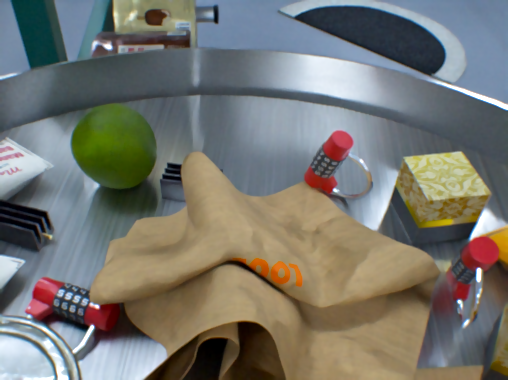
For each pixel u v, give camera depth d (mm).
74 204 456
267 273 338
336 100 573
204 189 365
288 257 354
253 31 2341
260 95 589
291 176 486
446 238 430
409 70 2127
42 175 482
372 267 368
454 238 431
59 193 465
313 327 371
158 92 581
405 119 554
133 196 464
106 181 436
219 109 560
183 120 545
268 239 356
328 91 569
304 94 579
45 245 423
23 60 2136
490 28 2402
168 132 530
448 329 374
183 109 559
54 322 373
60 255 416
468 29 2390
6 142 492
